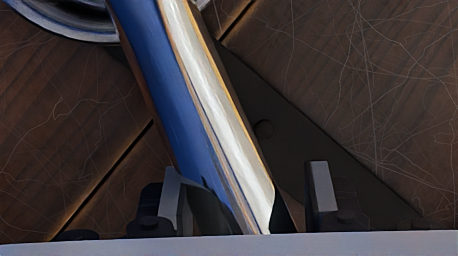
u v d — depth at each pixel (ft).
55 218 1.204
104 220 1.207
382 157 1.199
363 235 0.314
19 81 1.165
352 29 1.163
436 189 1.210
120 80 1.168
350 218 0.770
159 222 0.789
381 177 1.204
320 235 0.316
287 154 1.185
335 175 1.192
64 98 1.171
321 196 0.831
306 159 1.187
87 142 1.184
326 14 1.158
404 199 1.212
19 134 1.180
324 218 0.783
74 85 1.168
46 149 1.185
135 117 1.179
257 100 1.169
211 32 1.158
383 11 1.159
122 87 1.170
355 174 1.193
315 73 1.174
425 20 1.163
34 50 1.158
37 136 1.181
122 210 1.205
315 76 1.174
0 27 1.151
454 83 1.181
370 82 1.178
